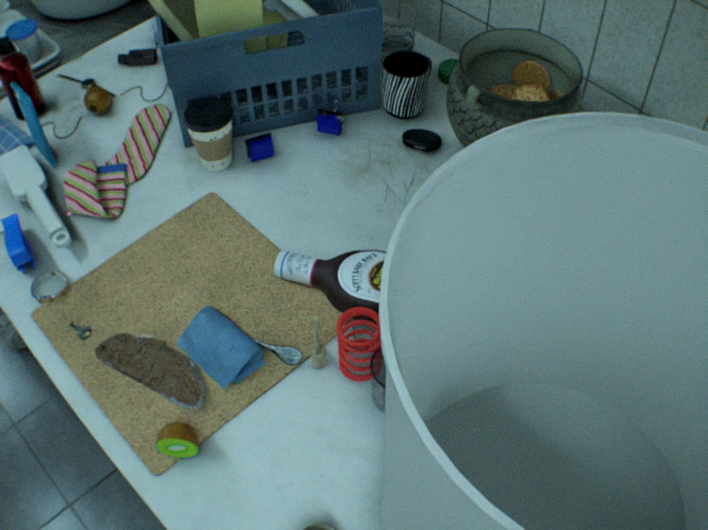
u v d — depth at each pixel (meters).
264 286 1.079
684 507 0.850
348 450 0.922
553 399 0.957
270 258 1.112
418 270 0.616
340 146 1.269
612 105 1.286
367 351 0.928
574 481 0.883
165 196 1.201
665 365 0.822
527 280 0.786
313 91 1.259
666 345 0.802
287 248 1.129
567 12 1.238
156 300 1.064
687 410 0.819
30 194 1.136
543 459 0.903
